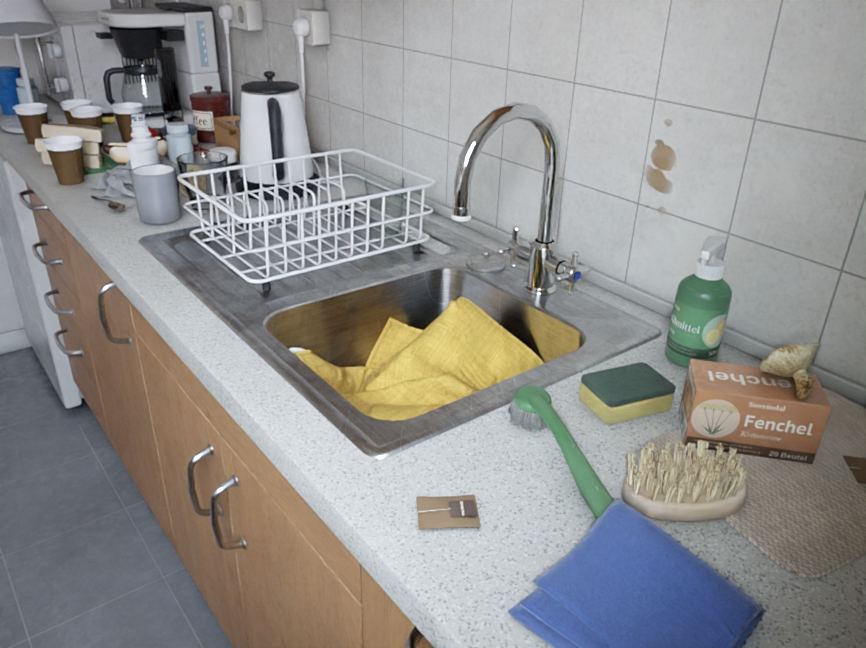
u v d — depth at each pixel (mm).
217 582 1378
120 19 1849
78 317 1855
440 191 1439
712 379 769
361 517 679
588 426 819
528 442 789
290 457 756
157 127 1985
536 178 1217
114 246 1259
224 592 1353
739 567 636
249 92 1438
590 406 844
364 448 767
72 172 1549
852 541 664
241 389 868
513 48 1179
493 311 1164
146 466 1649
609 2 1011
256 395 857
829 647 565
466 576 619
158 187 1324
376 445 773
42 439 2236
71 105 1858
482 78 1256
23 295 2405
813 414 736
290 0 1706
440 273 1215
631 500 693
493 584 612
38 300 2131
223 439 1083
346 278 1174
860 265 837
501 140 1260
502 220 1314
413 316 1217
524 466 753
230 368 910
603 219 1124
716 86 919
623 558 605
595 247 1153
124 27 1863
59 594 1711
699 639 554
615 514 636
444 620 578
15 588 1724
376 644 808
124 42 1906
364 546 658
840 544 660
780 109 862
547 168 1043
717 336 916
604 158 1091
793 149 863
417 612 605
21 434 2255
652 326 1033
